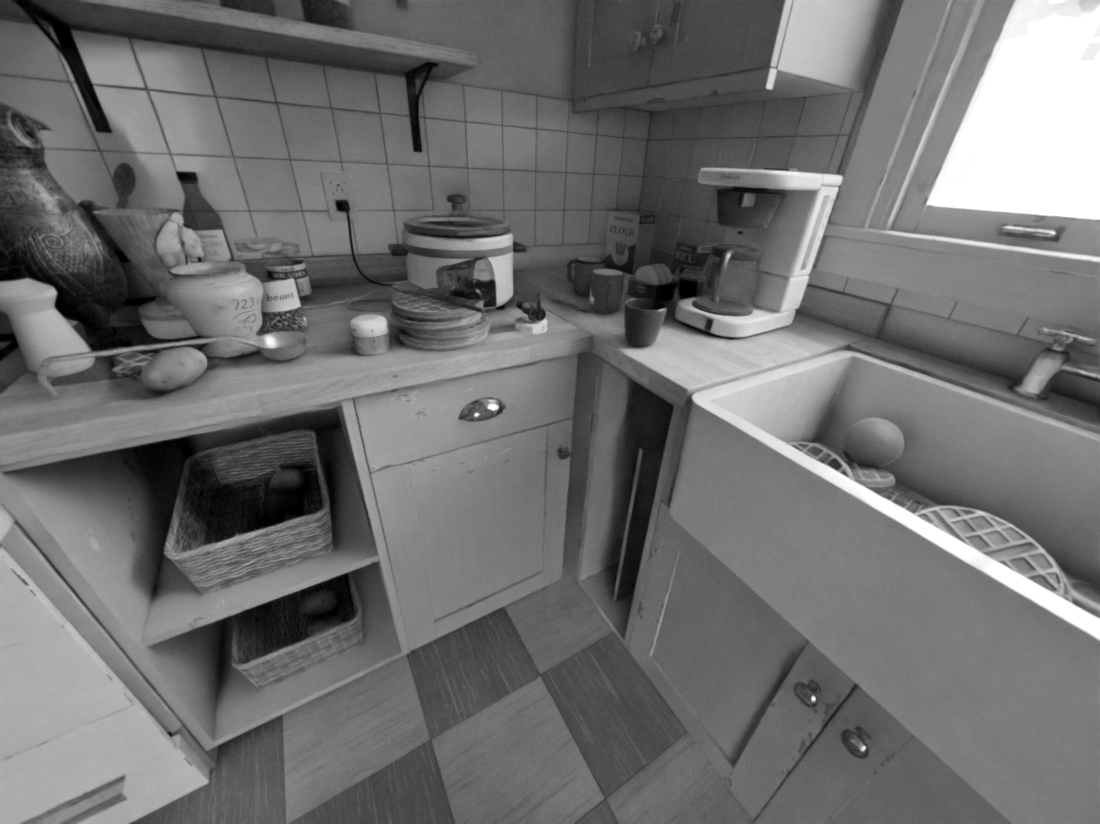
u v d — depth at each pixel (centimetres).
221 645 107.8
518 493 105.5
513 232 136.6
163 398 60.3
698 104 121.9
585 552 124.2
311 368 70.9
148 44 82.0
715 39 84.8
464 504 97.8
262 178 99.4
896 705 52.0
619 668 119.3
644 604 101.2
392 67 97.8
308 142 100.7
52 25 75.6
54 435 53.2
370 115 104.4
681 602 89.8
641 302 88.3
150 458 95.4
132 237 69.7
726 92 85.3
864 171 94.2
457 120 114.6
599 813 92.2
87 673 65.7
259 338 72.6
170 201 93.3
